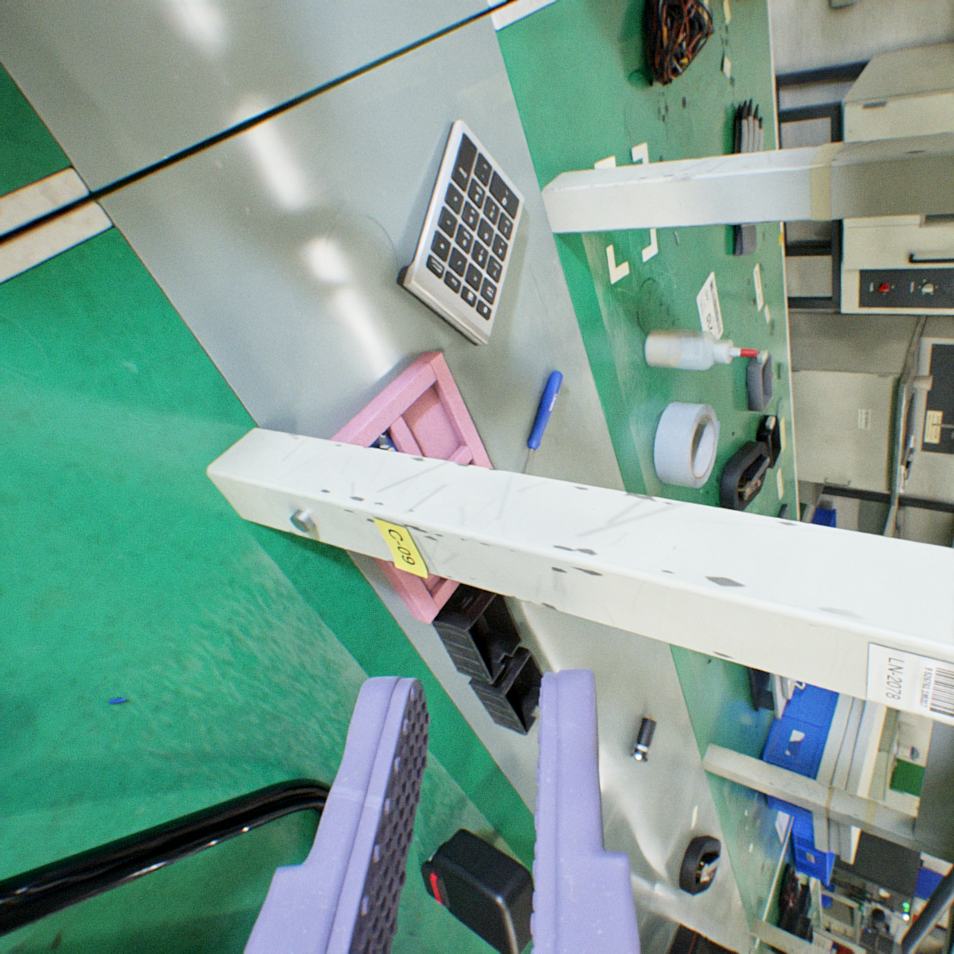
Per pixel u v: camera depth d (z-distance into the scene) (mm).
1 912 256
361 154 416
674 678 1051
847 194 463
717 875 1485
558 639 718
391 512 291
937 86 2194
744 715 1474
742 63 913
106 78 297
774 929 1911
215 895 405
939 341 3107
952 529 4017
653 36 676
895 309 2735
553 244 603
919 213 450
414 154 452
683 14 692
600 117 636
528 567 261
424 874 560
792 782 1179
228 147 347
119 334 316
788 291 3529
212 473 359
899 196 448
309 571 428
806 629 203
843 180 458
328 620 447
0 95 267
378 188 431
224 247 352
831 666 210
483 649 585
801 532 223
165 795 369
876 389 3068
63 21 281
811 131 2963
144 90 310
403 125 440
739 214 508
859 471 3432
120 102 303
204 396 354
